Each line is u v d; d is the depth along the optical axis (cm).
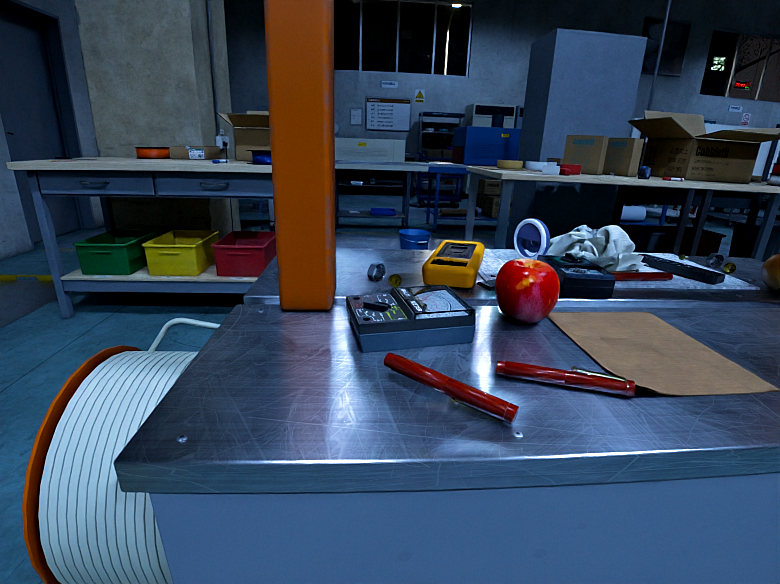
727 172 225.9
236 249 218.1
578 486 32.5
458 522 33.0
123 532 47.4
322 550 33.2
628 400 36.3
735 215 653.8
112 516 47.2
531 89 293.8
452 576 35.4
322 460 28.3
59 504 47.0
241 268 222.0
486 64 811.8
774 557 38.2
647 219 660.9
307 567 33.8
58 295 215.6
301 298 52.3
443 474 29.1
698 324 53.7
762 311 59.3
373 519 32.3
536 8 781.1
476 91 828.6
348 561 33.9
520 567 35.6
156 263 218.0
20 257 329.6
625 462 29.9
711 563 37.6
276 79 43.4
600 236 76.1
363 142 440.3
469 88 825.8
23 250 343.6
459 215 497.0
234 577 33.8
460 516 32.8
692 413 34.6
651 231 337.3
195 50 250.7
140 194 200.3
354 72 802.5
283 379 37.9
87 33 239.5
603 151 221.4
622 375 39.4
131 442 29.0
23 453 123.5
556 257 71.0
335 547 33.2
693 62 831.3
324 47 42.7
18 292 252.1
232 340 44.9
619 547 35.6
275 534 32.2
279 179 47.1
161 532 31.5
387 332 43.2
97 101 253.2
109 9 236.1
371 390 36.7
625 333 49.9
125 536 47.5
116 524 47.3
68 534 47.1
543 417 33.7
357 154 444.2
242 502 30.9
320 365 40.5
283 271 50.9
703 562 37.4
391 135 848.6
